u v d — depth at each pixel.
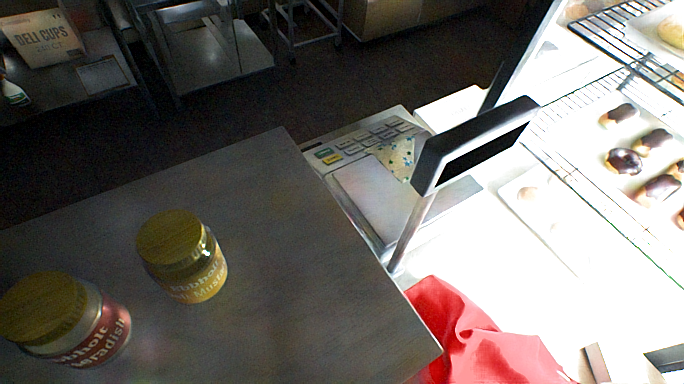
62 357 0.342
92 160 2.080
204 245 0.386
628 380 0.761
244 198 0.543
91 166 2.058
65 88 2.009
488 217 1.017
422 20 2.940
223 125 2.315
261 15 2.788
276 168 0.579
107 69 2.113
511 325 0.855
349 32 2.874
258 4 2.821
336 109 2.486
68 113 2.256
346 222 0.536
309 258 0.499
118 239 0.490
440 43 3.027
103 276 0.461
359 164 0.906
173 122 2.292
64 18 1.964
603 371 0.781
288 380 0.415
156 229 0.373
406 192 0.871
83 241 0.484
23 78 2.022
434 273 0.910
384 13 2.661
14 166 2.013
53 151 2.091
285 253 0.500
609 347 0.796
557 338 0.847
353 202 0.844
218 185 0.551
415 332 0.457
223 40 2.438
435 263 0.925
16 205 1.886
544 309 0.884
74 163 2.059
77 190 1.966
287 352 0.431
